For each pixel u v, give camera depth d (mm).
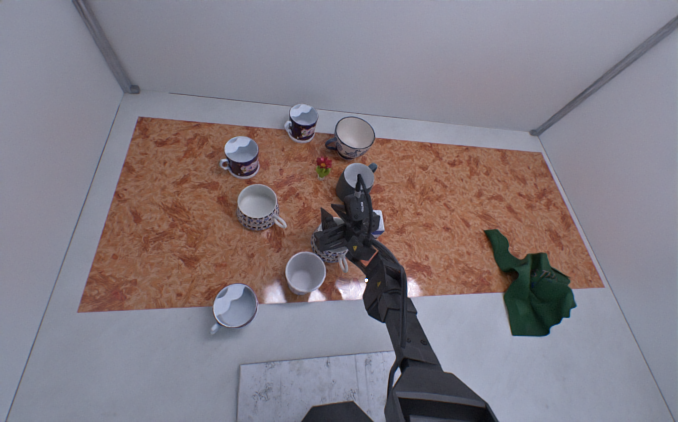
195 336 597
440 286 769
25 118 502
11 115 475
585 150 981
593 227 948
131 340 570
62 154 592
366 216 540
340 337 658
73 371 530
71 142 617
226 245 693
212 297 636
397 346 328
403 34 745
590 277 894
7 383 485
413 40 763
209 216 716
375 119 998
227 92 872
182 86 840
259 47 749
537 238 918
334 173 857
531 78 910
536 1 694
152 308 602
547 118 1092
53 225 574
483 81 906
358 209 529
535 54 830
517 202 969
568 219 986
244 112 886
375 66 827
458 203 911
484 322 751
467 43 782
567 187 1037
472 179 971
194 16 668
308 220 770
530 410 678
